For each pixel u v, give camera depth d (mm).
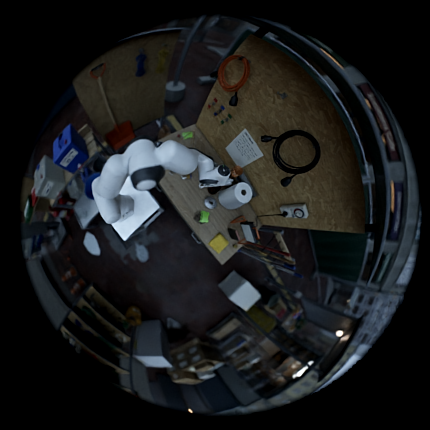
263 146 645
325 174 443
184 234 1785
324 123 291
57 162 266
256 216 1208
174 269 1714
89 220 916
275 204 896
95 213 983
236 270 2141
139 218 786
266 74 284
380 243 142
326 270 2829
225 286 1886
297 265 2972
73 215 1009
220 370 1714
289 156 556
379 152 76
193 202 964
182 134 908
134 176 300
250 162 821
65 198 750
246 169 903
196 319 1821
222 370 1730
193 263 1834
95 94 260
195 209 971
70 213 957
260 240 2351
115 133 923
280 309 2284
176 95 1474
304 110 319
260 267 2372
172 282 1692
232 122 675
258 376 1471
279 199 829
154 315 1518
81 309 540
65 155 320
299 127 401
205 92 1864
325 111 247
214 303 1969
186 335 1715
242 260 2188
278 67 216
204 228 1000
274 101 387
